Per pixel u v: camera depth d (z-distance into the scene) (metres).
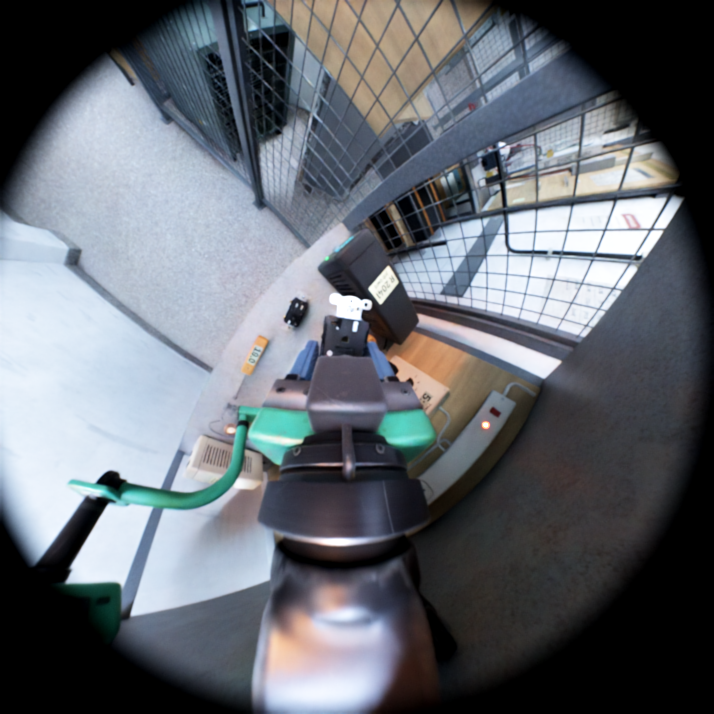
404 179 0.115
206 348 0.917
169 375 0.588
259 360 0.342
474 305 0.418
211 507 0.304
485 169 0.419
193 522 0.207
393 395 0.061
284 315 0.327
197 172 0.357
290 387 0.064
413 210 0.609
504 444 0.155
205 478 0.248
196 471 0.226
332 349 0.112
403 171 0.105
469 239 0.618
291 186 0.689
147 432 0.299
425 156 0.074
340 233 0.295
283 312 0.323
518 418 0.158
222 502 0.356
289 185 0.680
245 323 0.292
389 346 0.532
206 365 0.946
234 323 0.965
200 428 0.322
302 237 0.828
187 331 0.791
